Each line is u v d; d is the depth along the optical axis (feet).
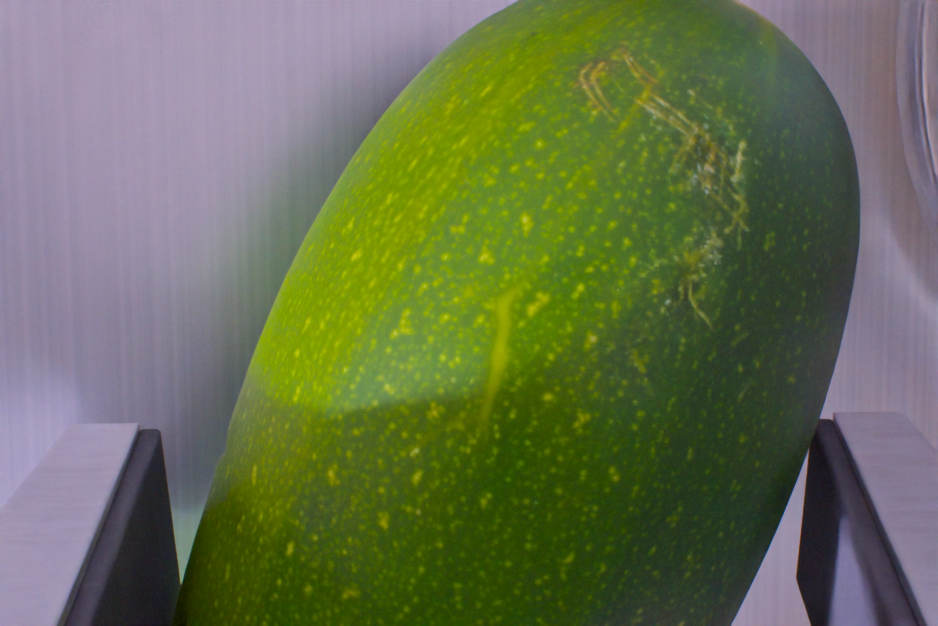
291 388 0.406
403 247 0.387
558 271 0.372
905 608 0.372
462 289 0.377
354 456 0.386
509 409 0.372
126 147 0.504
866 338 0.593
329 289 0.404
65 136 0.498
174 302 0.514
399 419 0.381
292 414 0.402
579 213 0.374
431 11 0.529
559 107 0.384
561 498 0.375
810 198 0.394
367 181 0.413
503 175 0.381
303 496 0.395
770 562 0.591
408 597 0.381
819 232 0.397
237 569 0.411
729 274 0.380
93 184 0.503
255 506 0.410
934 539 0.393
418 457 0.378
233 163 0.515
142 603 0.429
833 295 0.406
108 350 0.510
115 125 0.503
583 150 0.378
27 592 0.378
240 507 0.417
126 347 0.511
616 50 0.390
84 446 0.444
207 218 0.515
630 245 0.374
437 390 0.377
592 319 0.372
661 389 0.375
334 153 0.525
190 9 0.506
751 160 0.384
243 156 0.516
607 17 0.397
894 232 0.592
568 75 0.388
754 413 0.392
